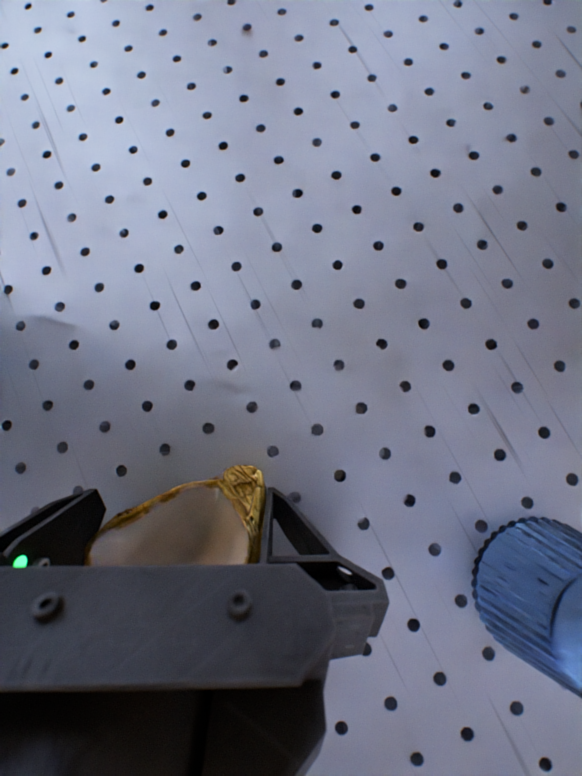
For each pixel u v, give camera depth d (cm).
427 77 17.4
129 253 16.7
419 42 17.7
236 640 5.3
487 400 14.7
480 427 14.5
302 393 15.2
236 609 5.5
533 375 14.7
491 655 13.3
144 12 19.1
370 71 17.6
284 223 16.5
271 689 7.1
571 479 14.4
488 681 13.0
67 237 17.1
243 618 5.6
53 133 18.1
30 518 11.1
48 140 18.1
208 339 15.8
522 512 13.9
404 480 14.4
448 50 17.6
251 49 18.3
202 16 18.8
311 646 5.2
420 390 14.9
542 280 15.4
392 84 17.4
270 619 5.6
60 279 16.7
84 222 17.2
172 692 6.5
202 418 15.3
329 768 12.9
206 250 16.5
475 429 14.5
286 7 18.6
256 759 6.1
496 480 14.2
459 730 12.8
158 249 16.7
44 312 16.5
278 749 6.2
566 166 16.2
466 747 12.7
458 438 14.5
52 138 18.1
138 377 15.7
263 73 18.0
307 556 10.0
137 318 16.2
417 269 15.8
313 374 15.3
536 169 16.4
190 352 15.8
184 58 18.4
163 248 16.7
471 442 14.5
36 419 15.7
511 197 16.1
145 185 17.6
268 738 6.3
